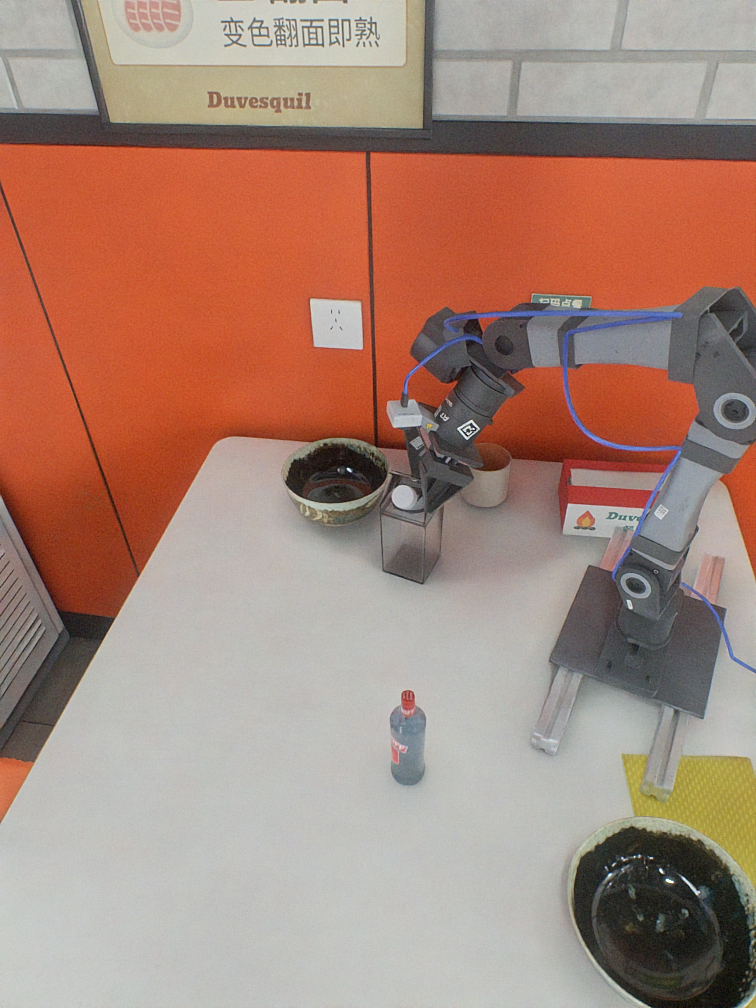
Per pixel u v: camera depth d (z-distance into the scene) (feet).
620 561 2.803
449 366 2.858
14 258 4.028
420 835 2.597
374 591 3.485
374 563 3.627
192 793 2.737
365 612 3.388
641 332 2.259
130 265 3.938
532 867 2.505
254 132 3.343
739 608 3.352
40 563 5.848
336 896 2.449
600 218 3.373
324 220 3.595
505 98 3.111
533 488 4.037
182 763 2.831
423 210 3.483
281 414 4.441
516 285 3.653
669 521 2.583
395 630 3.303
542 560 3.615
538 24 2.918
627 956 2.263
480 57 3.034
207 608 3.429
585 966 2.275
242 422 4.534
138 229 3.791
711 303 2.132
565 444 4.241
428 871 2.503
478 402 2.842
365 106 3.207
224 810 2.684
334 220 3.587
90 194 3.708
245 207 3.618
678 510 2.533
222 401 4.451
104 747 2.891
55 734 2.941
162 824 2.650
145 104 3.356
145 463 4.911
